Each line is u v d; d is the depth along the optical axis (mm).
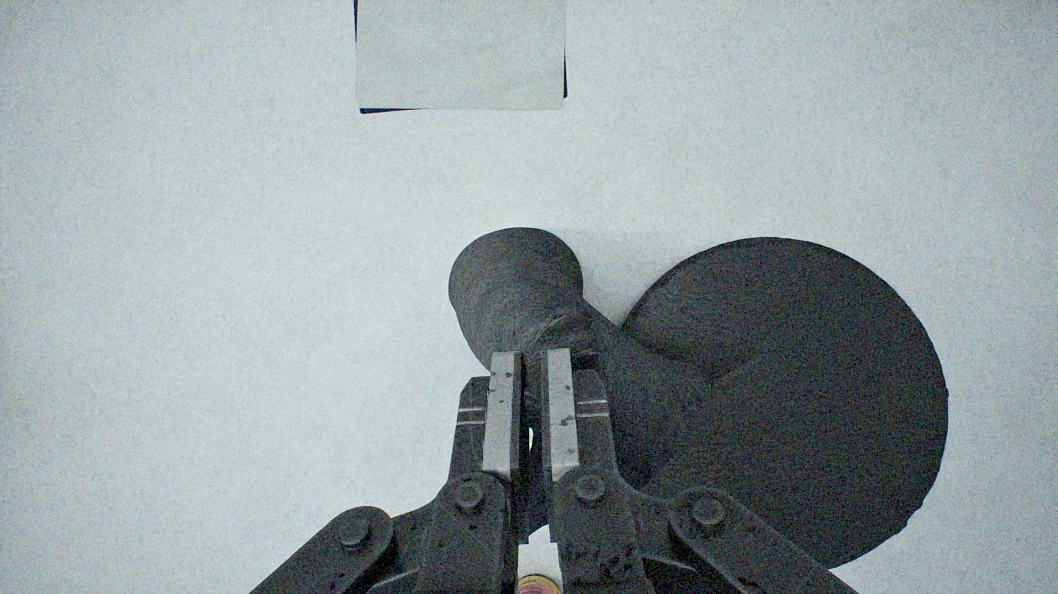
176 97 615
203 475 598
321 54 612
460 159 603
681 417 250
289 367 600
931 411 539
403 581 98
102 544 599
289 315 602
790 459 541
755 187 592
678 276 551
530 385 132
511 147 602
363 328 599
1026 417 575
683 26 601
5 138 619
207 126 613
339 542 98
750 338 547
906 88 591
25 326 611
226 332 603
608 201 596
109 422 604
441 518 100
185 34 618
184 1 619
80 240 612
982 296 581
